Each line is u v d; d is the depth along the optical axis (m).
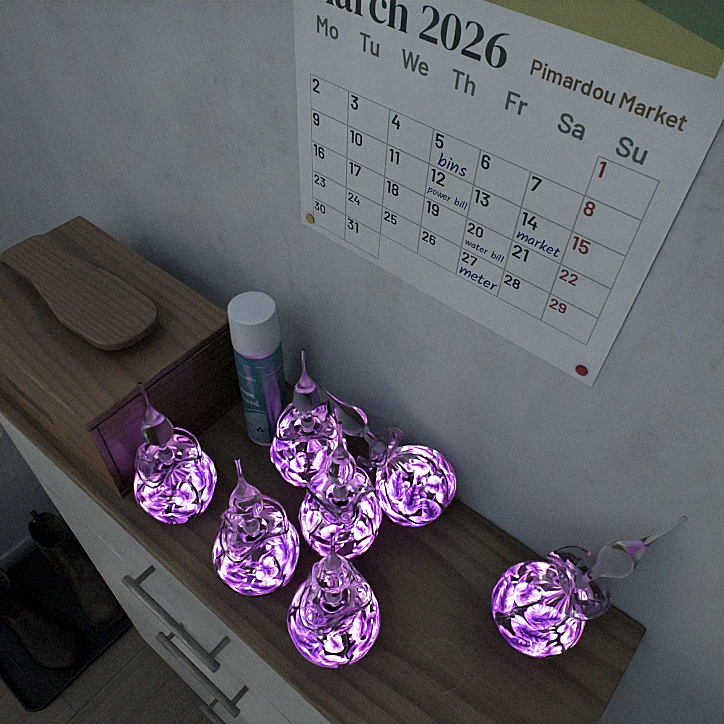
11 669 1.574
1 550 1.697
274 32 0.499
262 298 0.637
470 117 0.429
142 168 0.754
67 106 0.784
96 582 1.651
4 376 0.740
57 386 0.639
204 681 0.864
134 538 0.699
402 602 0.646
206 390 0.736
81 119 0.781
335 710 0.581
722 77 0.322
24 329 0.688
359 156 0.515
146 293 0.729
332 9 0.450
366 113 0.485
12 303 0.714
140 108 0.683
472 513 0.713
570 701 0.591
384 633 0.626
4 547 1.700
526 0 0.362
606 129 0.375
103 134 0.767
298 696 0.654
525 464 0.613
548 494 0.617
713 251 0.378
